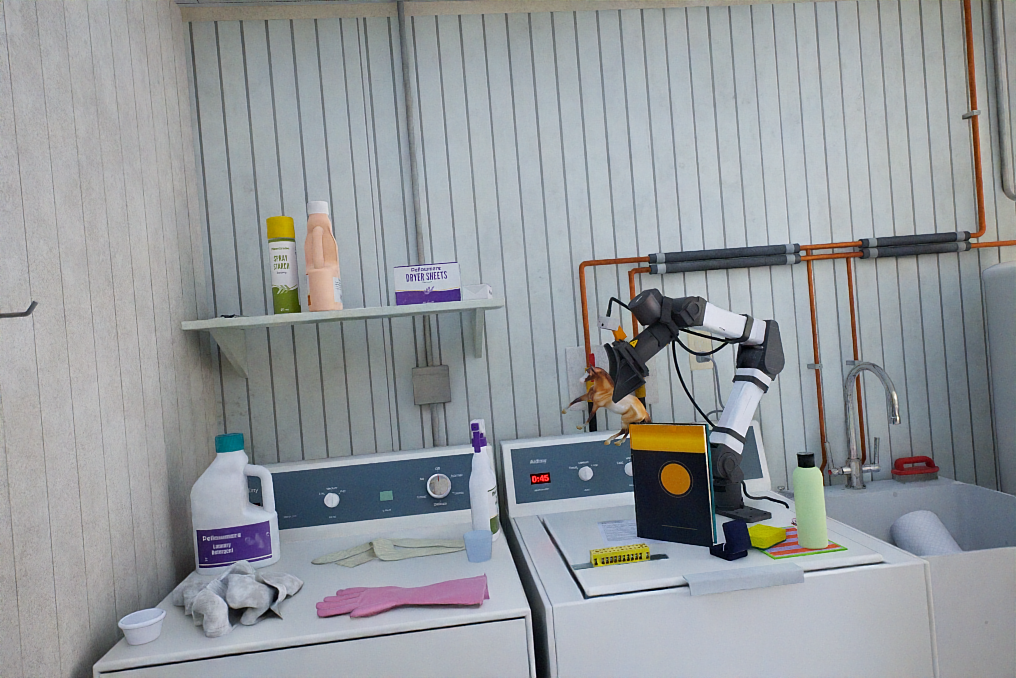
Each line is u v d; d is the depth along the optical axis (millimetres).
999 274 1800
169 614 1244
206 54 1832
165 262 1566
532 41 1925
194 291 1737
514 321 1917
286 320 1601
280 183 1851
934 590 1382
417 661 1116
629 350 1451
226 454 1464
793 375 2003
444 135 1898
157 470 1430
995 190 2072
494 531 1510
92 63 1299
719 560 1248
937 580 1382
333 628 1119
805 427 2007
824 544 1260
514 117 1919
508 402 1914
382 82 1880
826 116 2016
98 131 1298
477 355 1890
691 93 1973
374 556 1470
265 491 1494
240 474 1467
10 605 936
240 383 1838
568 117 1935
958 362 2058
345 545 1580
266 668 1091
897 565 1205
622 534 1446
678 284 1967
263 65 1847
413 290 1690
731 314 1547
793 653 1184
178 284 1632
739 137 1988
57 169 1140
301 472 1683
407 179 1887
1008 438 1825
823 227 2014
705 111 1977
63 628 1052
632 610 1154
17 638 946
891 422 1747
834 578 1192
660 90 1963
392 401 1880
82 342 1172
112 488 1235
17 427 977
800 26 2008
